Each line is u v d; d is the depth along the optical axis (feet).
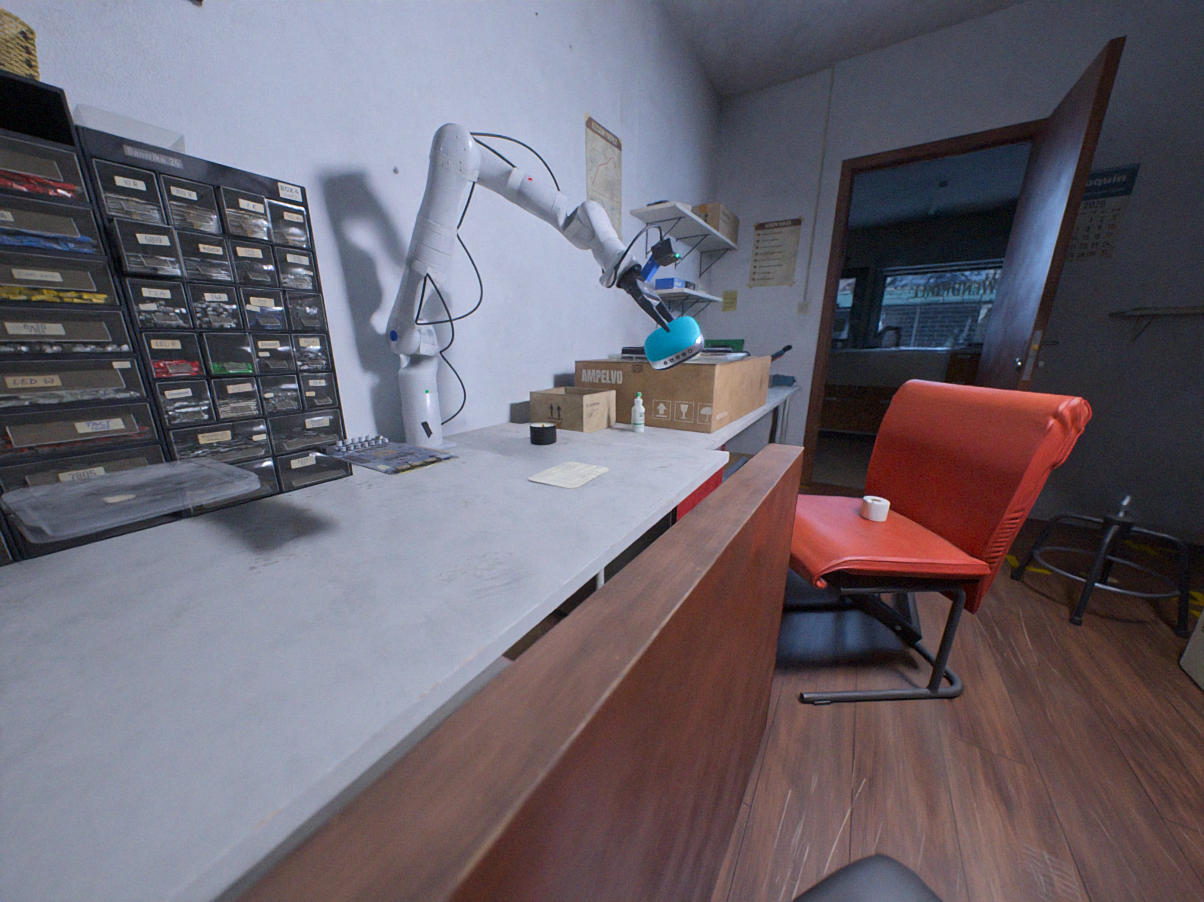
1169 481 7.000
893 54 7.668
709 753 1.880
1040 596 5.582
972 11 6.881
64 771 0.909
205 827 0.802
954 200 16.170
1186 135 6.166
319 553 1.850
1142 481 7.165
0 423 2.032
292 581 1.633
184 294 2.102
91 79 2.124
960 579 3.623
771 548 2.465
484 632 1.338
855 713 3.846
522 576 1.658
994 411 3.645
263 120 2.715
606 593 1.264
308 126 2.924
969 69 7.197
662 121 7.157
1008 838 2.874
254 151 2.699
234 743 0.971
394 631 1.345
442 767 0.748
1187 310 6.180
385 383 3.662
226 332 2.342
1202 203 6.221
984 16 6.972
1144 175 6.449
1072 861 2.745
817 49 7.753
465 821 0.663
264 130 2.726
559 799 0.800
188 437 2.549
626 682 0.983
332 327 3.238
